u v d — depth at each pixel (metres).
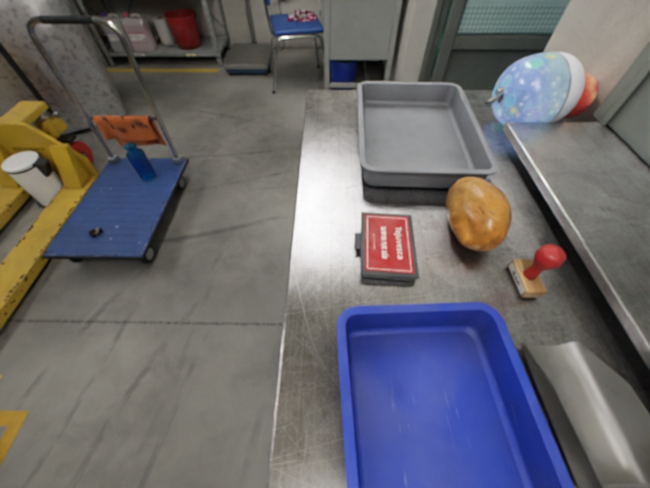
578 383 0.317
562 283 0.391
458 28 1.858
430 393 0.309
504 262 0.411
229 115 2.355
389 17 2.042
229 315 1.342
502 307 0.371
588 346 0.341
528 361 0.316
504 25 1.848
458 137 0.582
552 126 0.537
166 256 1.539
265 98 2.513
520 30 1.868
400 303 0.375
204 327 1.309
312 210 0.472
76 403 1.131
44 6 1.700
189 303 1.379
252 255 1.540
